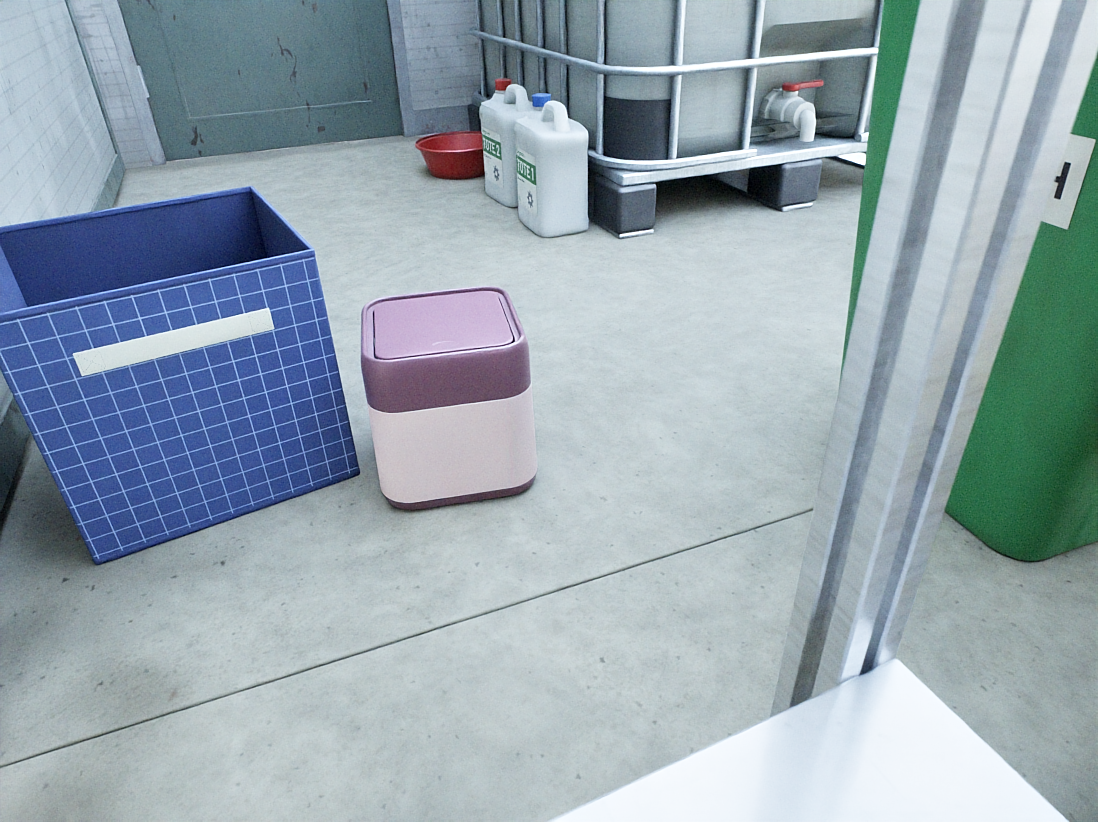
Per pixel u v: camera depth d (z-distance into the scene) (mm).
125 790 605
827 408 1060
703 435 1012
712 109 1639
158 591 794
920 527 355
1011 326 713
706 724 640
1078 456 703
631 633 727
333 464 930
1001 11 235
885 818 338
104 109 2185
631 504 893
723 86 1621
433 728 645
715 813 342
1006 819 336
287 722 654
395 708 663
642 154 1649
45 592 798
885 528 341
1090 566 784
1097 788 582
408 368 789
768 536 838
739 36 1578
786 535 838
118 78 2271
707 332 1275
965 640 707
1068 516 755
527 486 912
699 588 774
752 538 836
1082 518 768
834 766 360
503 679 686
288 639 733
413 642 725
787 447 982
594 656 705
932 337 289
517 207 1914
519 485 899
